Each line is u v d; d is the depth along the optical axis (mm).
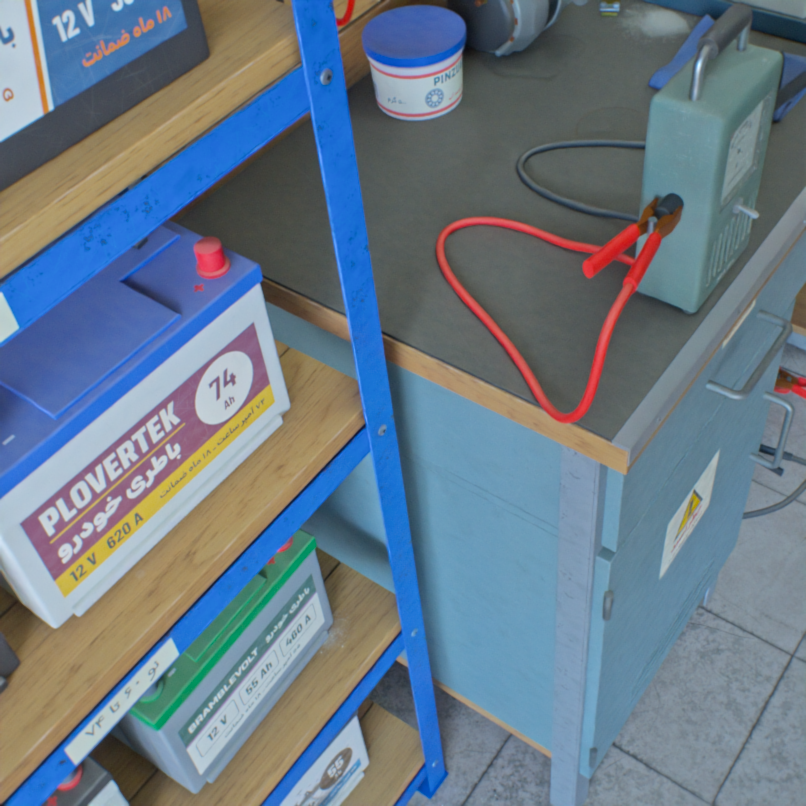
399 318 996
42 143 595
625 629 1214
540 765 1577
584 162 1137
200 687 1020
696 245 907
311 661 1191
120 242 626
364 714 1536
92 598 829
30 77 571
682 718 1609
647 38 1295
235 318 839
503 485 1057
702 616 1722
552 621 1180
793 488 1878
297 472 907
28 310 590
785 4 1290
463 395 970
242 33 688
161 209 643
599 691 1233
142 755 1121
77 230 597
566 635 1172
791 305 1256
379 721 1523
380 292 1022
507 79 1256
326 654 1195
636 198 1090
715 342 962
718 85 843
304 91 707
